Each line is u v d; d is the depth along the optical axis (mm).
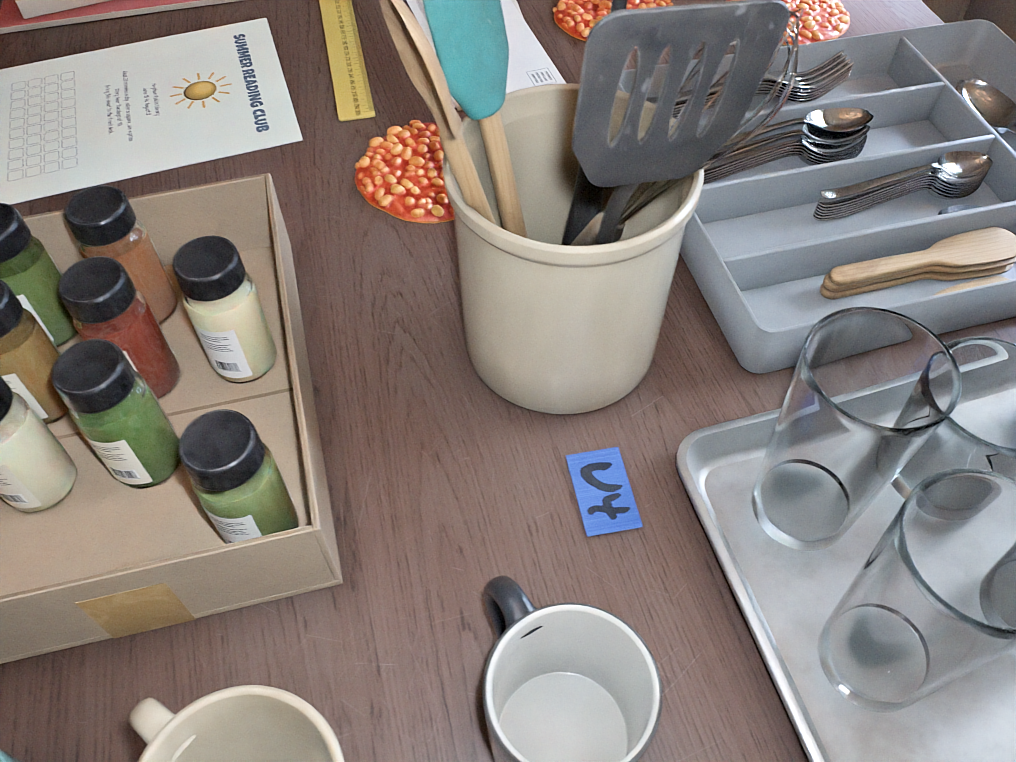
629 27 295
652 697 380
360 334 626
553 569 516
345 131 768
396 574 514
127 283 514
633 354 548
